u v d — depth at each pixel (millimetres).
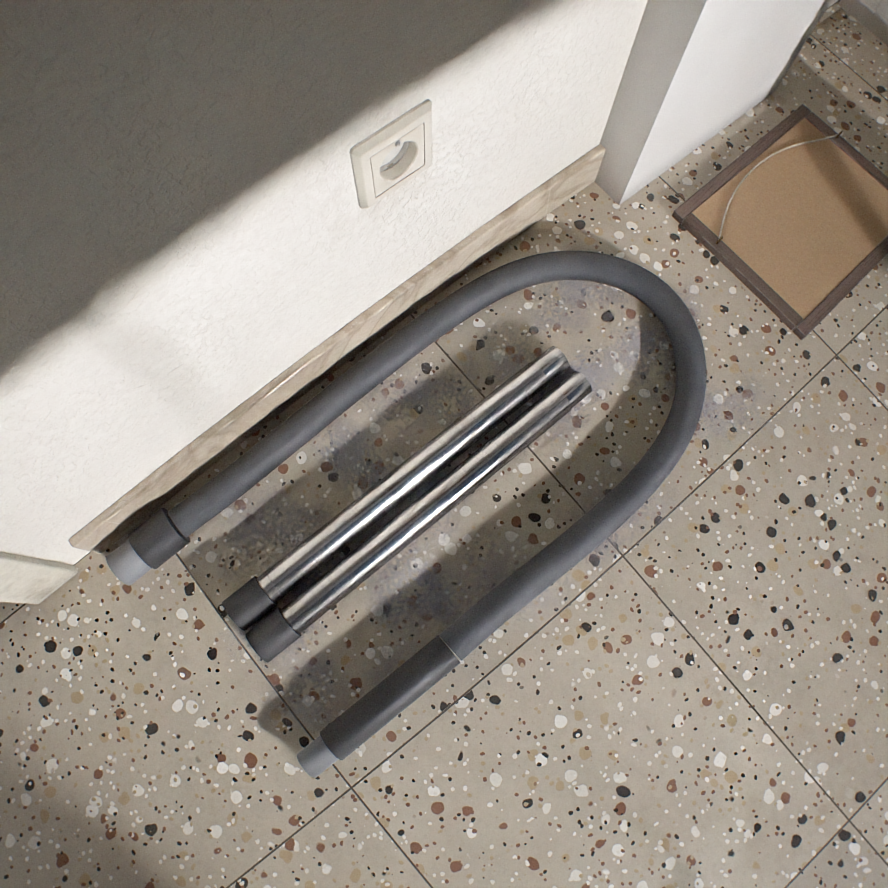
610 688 749
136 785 716
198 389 665
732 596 775
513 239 886
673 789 722
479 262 870
